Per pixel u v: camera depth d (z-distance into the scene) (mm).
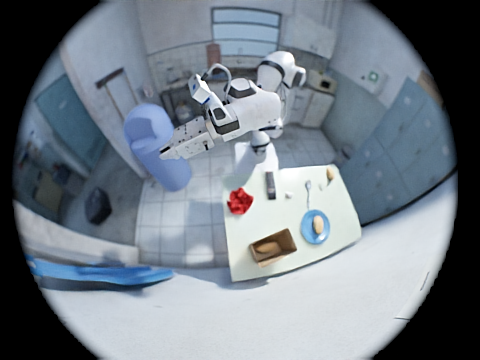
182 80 1554
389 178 752
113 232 1216
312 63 1517
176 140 284
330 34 775
